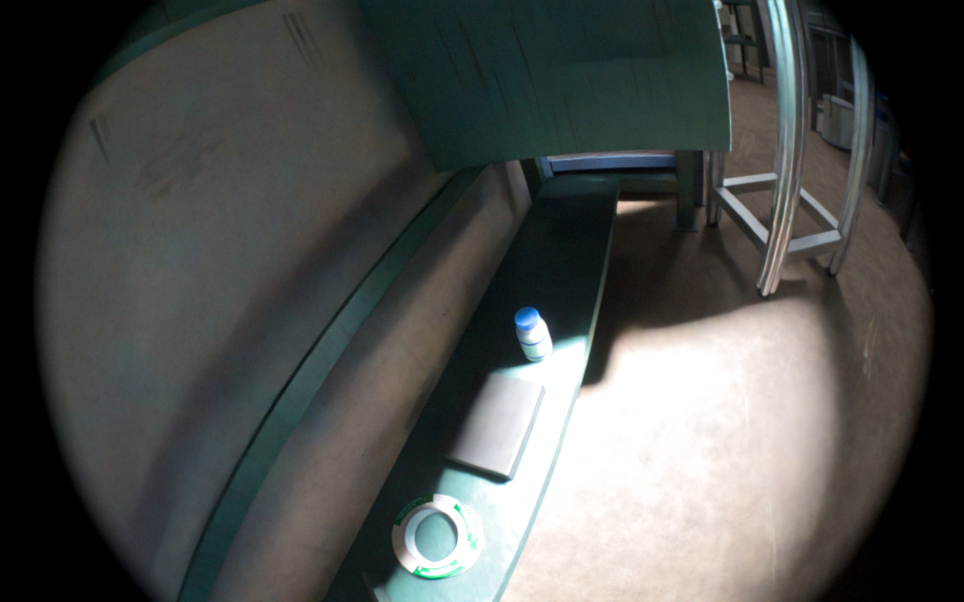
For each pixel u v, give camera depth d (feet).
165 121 0.671
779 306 1.792
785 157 1.199
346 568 1.099
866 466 0.709
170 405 0.800
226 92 0.876
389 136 1.771
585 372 2.115
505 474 1.204
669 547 1.146
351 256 1.636
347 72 1.412
